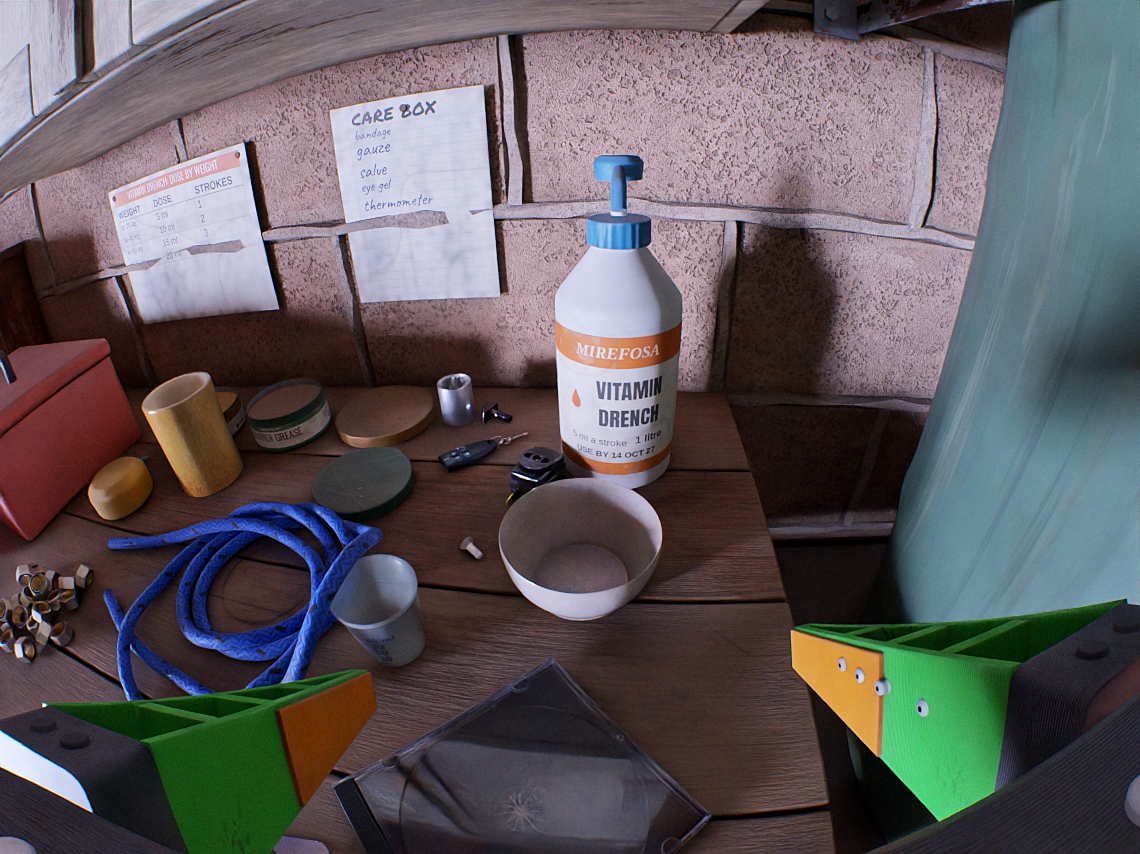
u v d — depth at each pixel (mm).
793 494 608
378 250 481
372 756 219
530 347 534
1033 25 134
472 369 556
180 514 381
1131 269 108
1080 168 125
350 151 425
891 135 367
